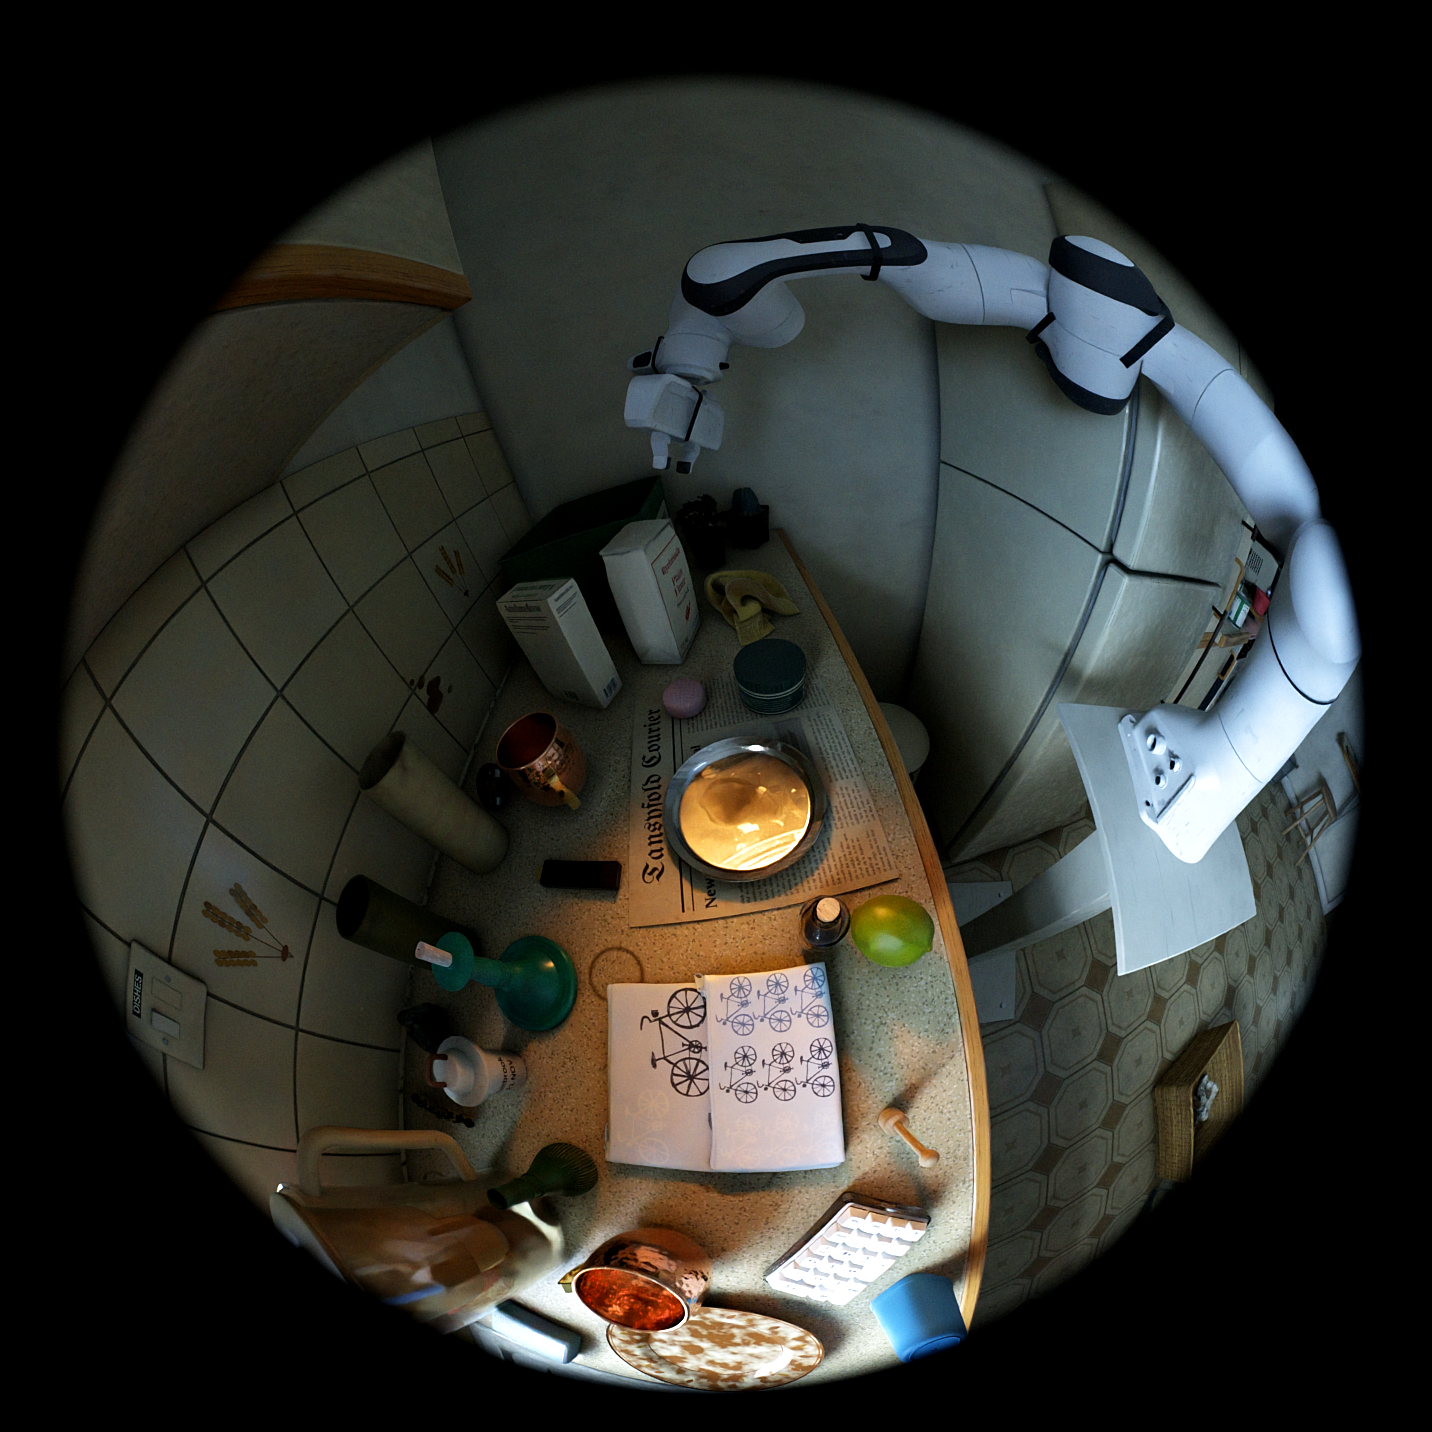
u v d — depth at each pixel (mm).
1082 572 372
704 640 598
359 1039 190
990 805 796
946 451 623
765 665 441
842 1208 109
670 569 488
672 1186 154
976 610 735
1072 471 306
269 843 177
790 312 245
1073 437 267
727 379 585
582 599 449
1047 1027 602
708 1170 159
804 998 247
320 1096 98
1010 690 663
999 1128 442
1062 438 290
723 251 160
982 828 846
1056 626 474
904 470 727
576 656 463
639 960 306
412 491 398
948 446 606
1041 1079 492
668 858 369
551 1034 263
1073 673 453
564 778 397
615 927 331
